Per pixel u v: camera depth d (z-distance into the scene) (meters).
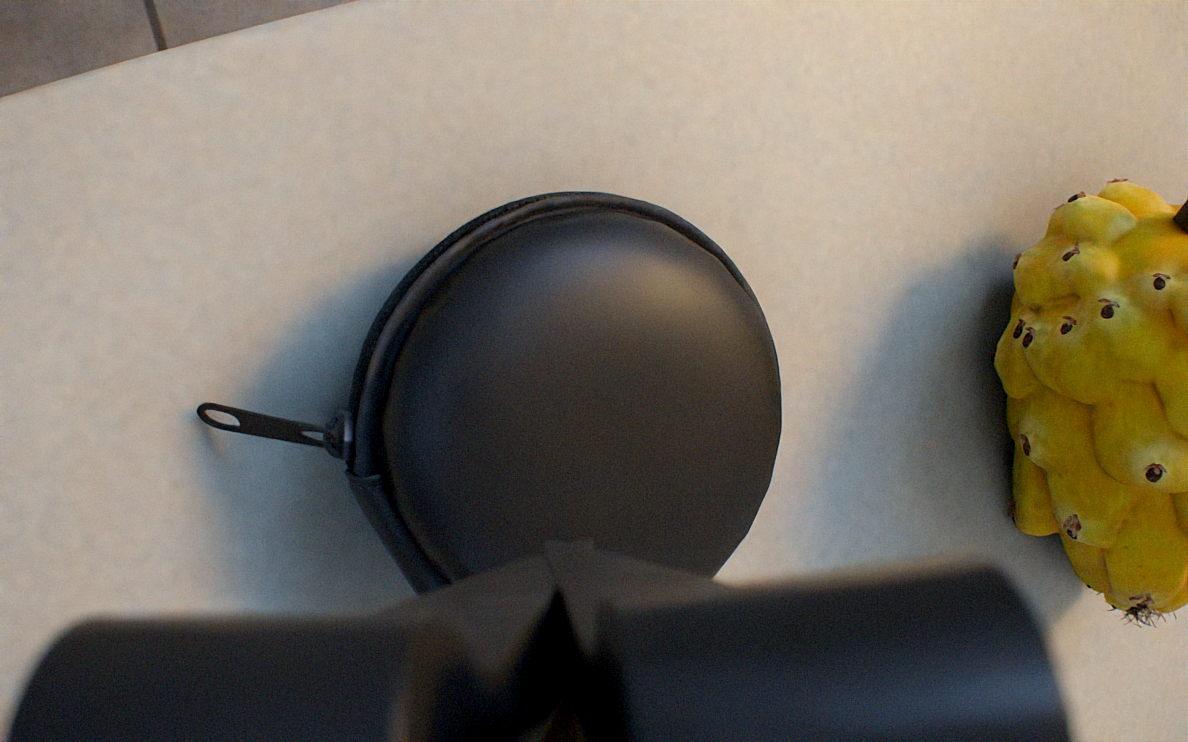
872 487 0.247
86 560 0.181
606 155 0.207
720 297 0.185
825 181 0.228
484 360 0.169
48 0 0.801
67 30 0.811
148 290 0.178
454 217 0.198
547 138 0.202
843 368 0.238
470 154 0.197
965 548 0.262
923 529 0.255
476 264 0.173
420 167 0.193
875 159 0.232
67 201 0.171
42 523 0.177
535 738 0.079
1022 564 0.272
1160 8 0.262
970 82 0.239
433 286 0.175
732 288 0.189
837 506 0.243
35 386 0.173
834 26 0.223
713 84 0.214
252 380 0.188
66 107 0.168
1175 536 0.219
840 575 0.053
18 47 0.798
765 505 0.235
